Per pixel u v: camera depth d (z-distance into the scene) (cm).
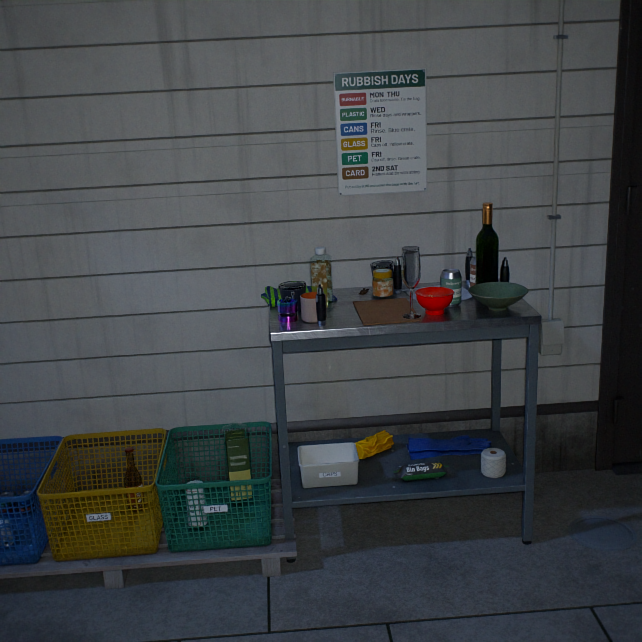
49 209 290.0
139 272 299.3
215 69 279.9
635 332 318.1
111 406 312.5
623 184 298.7
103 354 306.4
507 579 267.3
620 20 282.2
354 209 296.5
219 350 309.3
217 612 258.3
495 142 292.7
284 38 278.4
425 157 292.2
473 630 245.0
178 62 278.5
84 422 313.7
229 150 287.9
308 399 316.5
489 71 285.6
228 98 282.9
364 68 282.8
